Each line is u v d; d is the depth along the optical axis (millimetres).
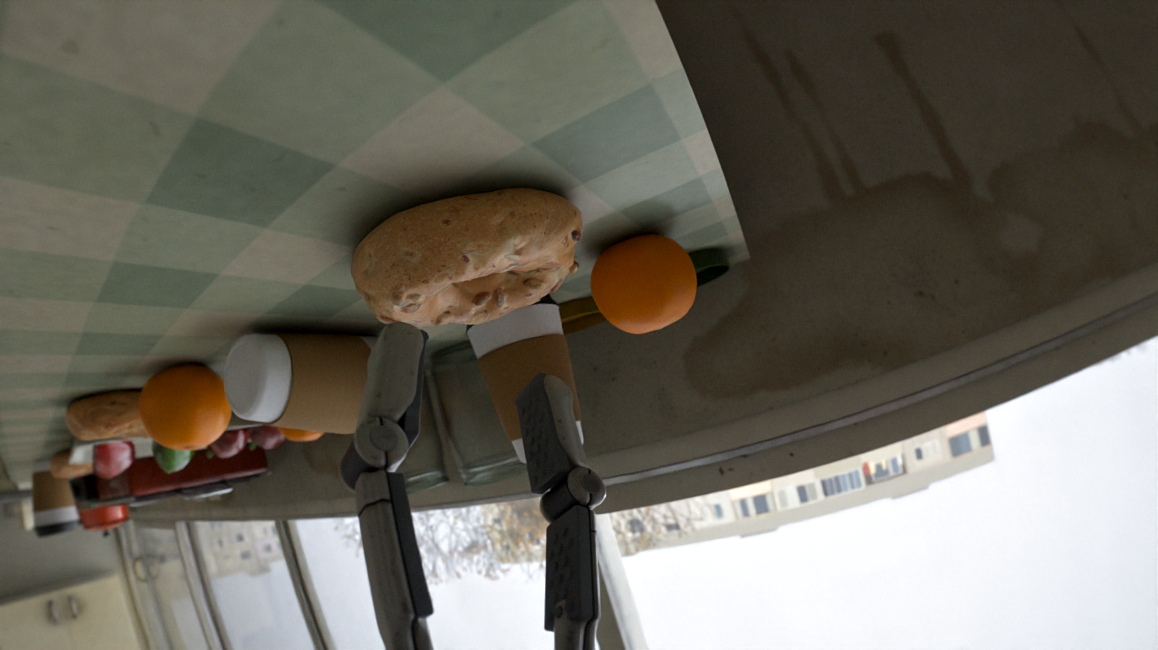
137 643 1514
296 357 203
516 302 195
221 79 68
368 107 93
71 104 53
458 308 188
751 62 418
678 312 232
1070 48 269
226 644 1041
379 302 147
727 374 416
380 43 76
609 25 90
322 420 219
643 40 97
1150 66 228
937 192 338
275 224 125
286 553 810
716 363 421
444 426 555
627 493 465
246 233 123
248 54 65
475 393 536
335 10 65
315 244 146
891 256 356
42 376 154
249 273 148
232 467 592
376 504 79
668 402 438
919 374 345
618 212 205
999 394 314
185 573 1055
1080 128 269
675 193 200
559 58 97
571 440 126
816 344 382
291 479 710
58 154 60
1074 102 271
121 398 218
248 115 80
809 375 383
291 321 213
